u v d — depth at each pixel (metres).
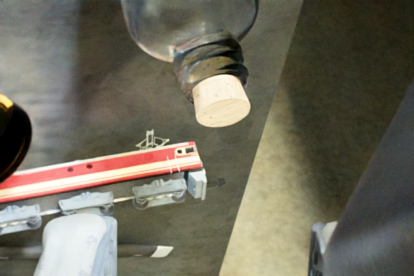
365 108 0.830
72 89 0.469
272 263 0.752
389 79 0.847
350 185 0.792
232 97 0.310
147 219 0.591
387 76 0.848
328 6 0.878
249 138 0.541
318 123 0.818
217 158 0.551
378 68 0.851
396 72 0.851
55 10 0.421
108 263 0.204
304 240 0.764
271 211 0.774
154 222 0.596
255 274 0.746
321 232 0.214
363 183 0.074
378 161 0.073
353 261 0.068
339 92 0.835
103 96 0.479
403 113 0.075
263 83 0.501
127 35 0.445
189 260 0.649
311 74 0.841
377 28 0.872
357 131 0.818
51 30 0.431
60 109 0.480
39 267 0.200
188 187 0.511
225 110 0.315
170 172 0.498
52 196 0.493
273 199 0.779
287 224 0.770
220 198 0.589
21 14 0.418
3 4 0.411
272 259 0.754
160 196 0.501
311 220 0.773
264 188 0.783
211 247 0.641
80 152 0.515
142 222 0.592
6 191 0.488
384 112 0.830
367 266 0.066
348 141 0.812
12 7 0.413
